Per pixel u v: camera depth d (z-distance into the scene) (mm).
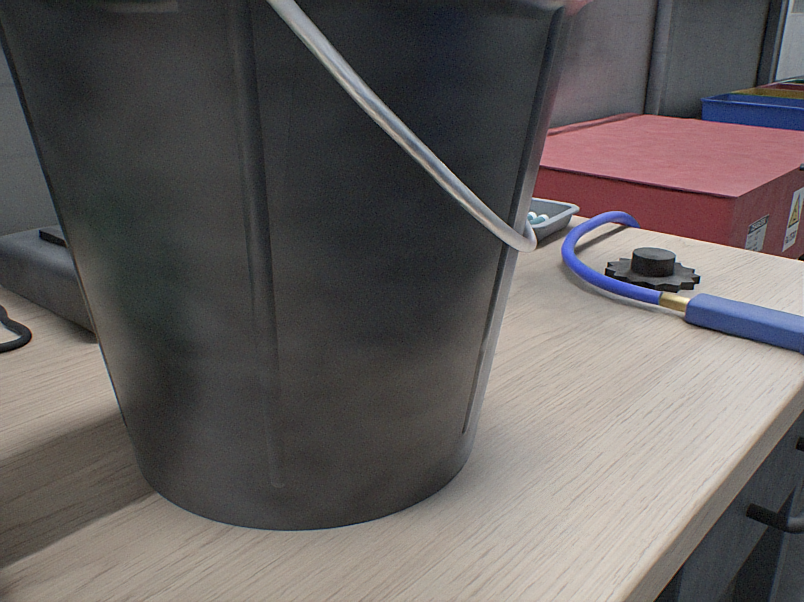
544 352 617
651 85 1866
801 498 1949
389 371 370
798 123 1730
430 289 359
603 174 1137
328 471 388
